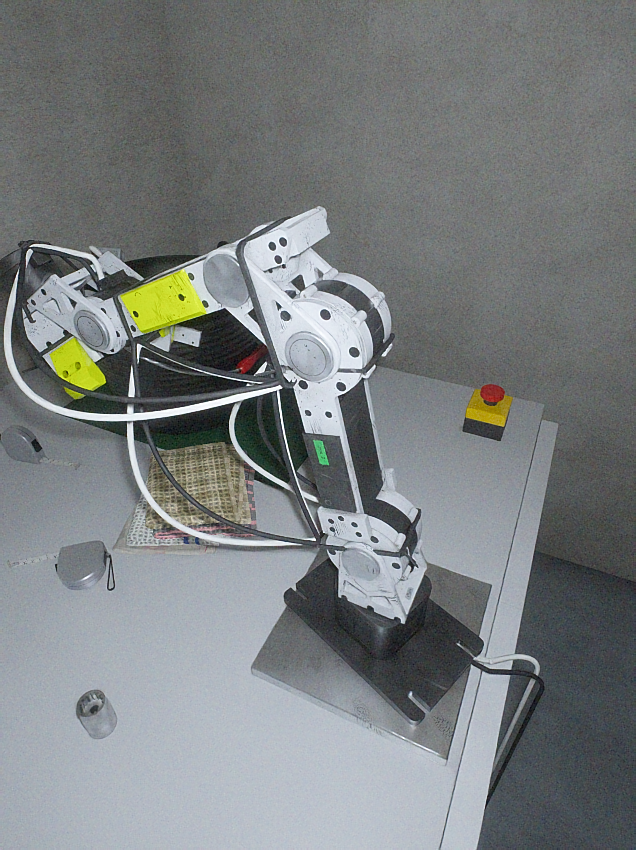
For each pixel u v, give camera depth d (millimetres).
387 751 542
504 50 1140
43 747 547
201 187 1634
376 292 431
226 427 970
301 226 386
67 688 595
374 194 1425
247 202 1596
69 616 667
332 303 393
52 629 653
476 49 1160
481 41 1148
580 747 1371
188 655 625
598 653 1573
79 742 550
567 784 1305
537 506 816
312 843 482
